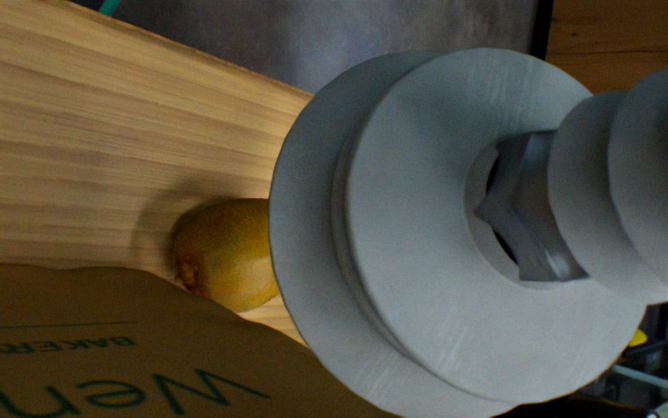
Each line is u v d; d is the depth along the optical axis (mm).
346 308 60
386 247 51
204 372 128
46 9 195
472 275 51
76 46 204
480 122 55
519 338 52
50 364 116
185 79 237
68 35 201
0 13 185
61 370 114
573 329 53
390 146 54
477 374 51
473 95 57
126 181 220
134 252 225
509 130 55
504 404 65
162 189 232
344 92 68
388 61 72
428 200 52
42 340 129
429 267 51
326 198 62
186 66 237
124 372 119
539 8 2524
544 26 2491
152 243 230
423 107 55
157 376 120
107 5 830
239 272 206
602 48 2238
